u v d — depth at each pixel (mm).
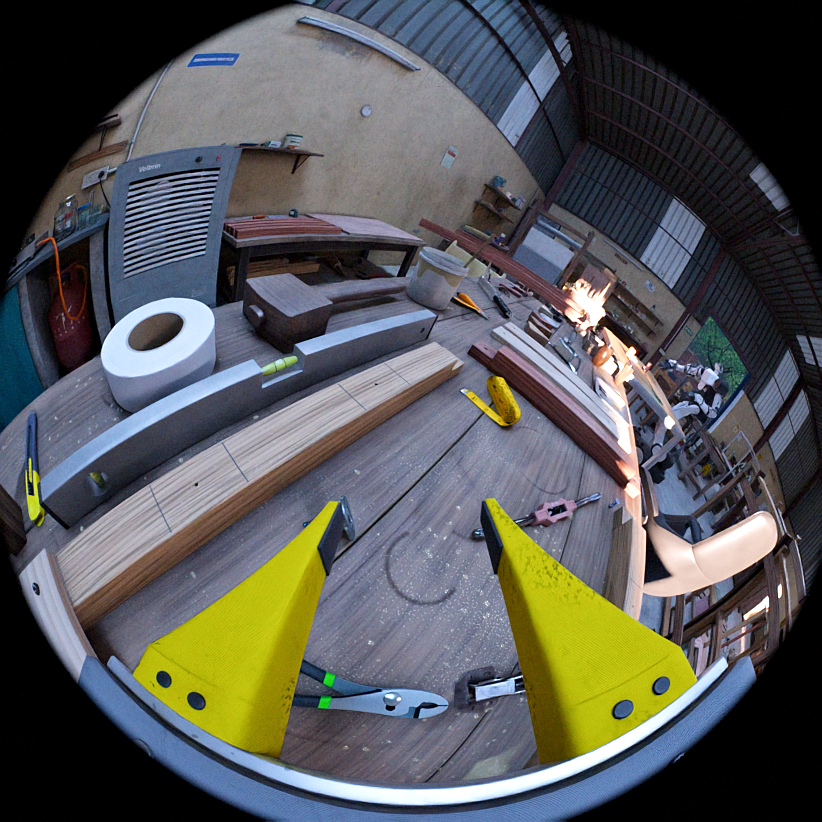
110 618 63
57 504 62
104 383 178
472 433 375
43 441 81
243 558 170
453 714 130
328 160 1446
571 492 376
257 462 186
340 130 1246
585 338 1120
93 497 106
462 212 3295
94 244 357
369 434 307
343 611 175
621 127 2041
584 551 304
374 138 1499
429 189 2499
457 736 112
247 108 620
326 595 179
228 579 153
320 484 244
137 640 69
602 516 367
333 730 96
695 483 2655
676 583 505
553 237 4586
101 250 417
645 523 652
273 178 1269
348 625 169
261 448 195
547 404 481
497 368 508
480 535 258
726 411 4074
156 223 573
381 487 268
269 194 1360
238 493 166
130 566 87
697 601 1147
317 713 104
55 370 470
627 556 272
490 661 176
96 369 177
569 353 770
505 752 96
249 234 1052
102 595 60
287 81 582
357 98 1024
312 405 243
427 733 111
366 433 306
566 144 3448
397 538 238
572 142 3504
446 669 163
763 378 2808
